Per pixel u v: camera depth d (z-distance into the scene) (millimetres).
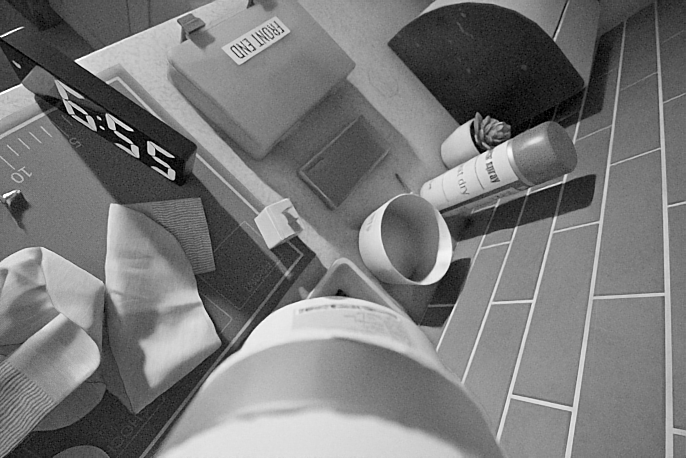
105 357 250
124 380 243
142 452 246
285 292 338
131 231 275
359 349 61
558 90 460
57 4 1012
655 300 224
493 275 374
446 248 406
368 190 436
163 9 755
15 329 219
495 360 287
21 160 260
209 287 304
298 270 352
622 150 364
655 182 297
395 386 52
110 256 262
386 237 425
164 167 292
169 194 310
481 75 502
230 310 307
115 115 249
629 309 233
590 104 496
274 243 324
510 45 452
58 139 277
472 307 361
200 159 334
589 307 259
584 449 192
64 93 253
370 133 464
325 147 413
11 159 257
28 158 263
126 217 275
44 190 263
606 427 192
